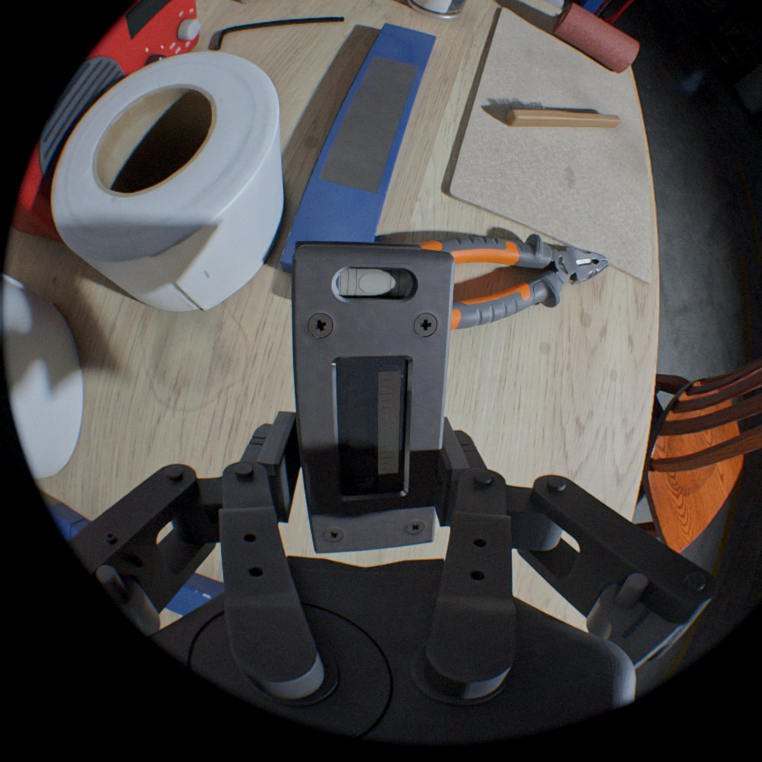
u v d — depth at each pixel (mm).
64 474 170
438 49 366
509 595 50
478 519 71
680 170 1956
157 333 227
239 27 294
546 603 262
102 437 193
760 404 564
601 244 355
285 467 100
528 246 307
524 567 265
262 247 241
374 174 282
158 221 148
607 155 395
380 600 53
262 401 242
